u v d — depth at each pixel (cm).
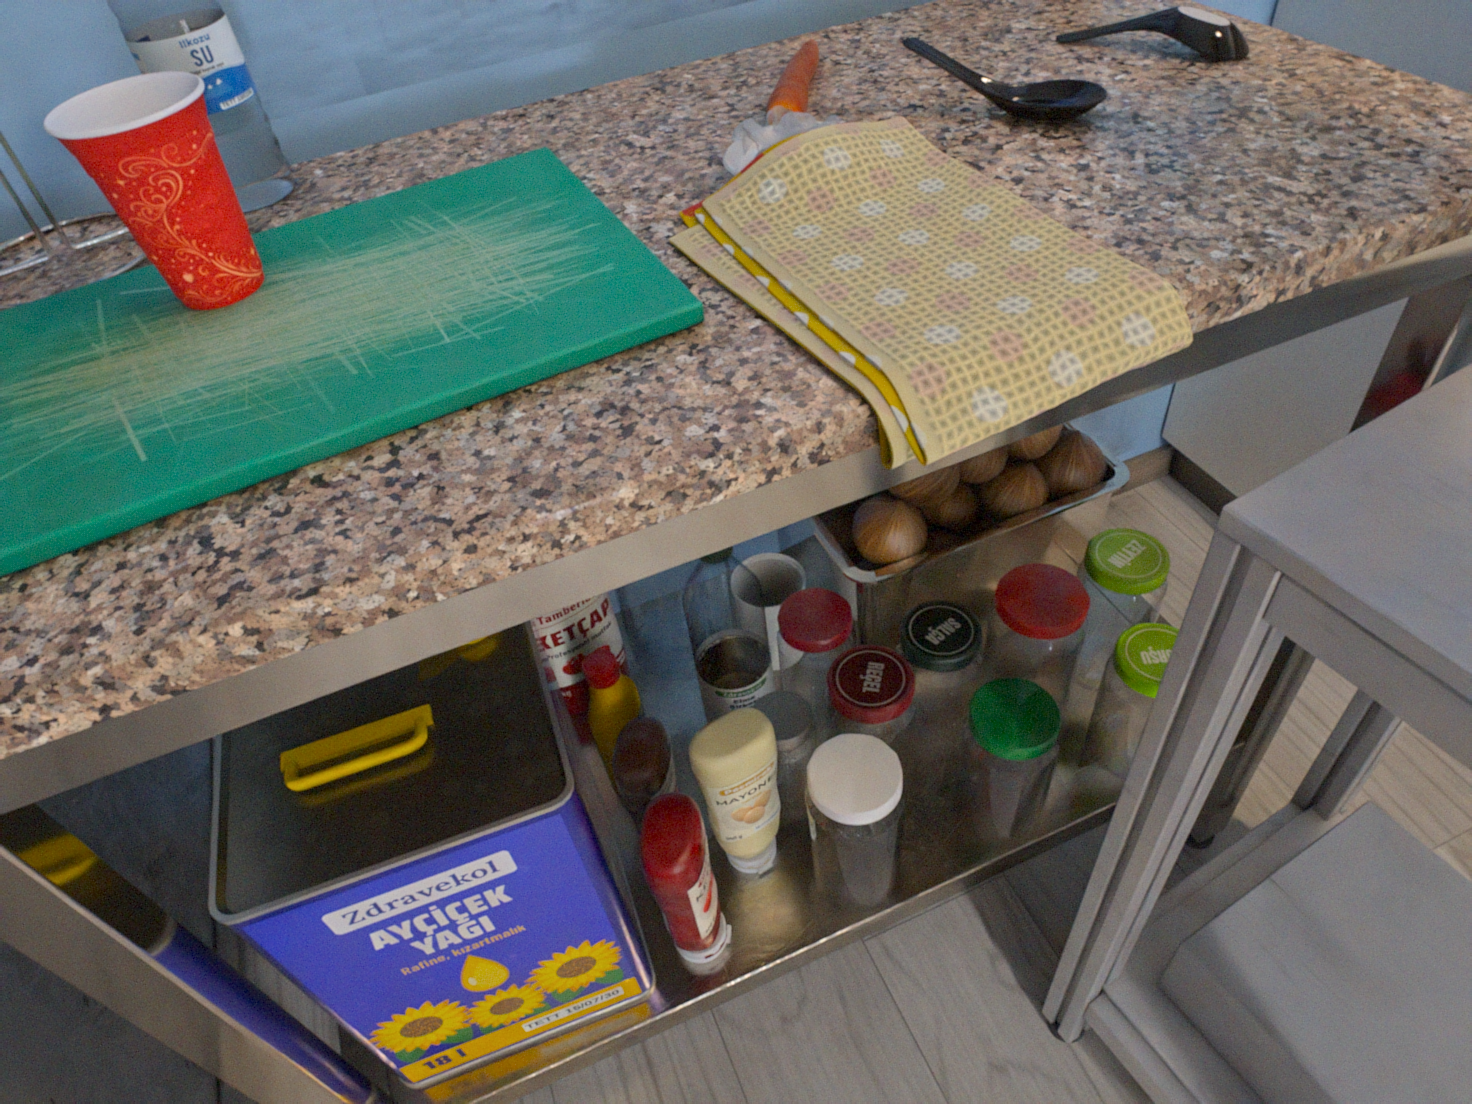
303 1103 68.7
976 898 112.6
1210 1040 85.2
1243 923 83.0
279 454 44.4
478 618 45.3
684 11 84.8
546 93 84.8
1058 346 45.3
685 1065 103.1
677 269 55.1
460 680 70.2
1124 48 71.9
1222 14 74.9
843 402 44.6
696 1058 103.5
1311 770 97.9
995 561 98.1
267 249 59.8
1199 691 57.0
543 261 54.7
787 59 77.7
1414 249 52.9
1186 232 52.1
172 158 48.7
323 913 60.6
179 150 48.7
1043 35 75.6
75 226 69.2
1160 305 46.6
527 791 62.9
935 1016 103.9
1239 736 97.1
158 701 39.6
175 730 42.5
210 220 51.7
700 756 78.4
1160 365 52.8
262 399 47.7
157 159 48.2
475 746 65.9
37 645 38.9
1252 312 52.9
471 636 45.8
